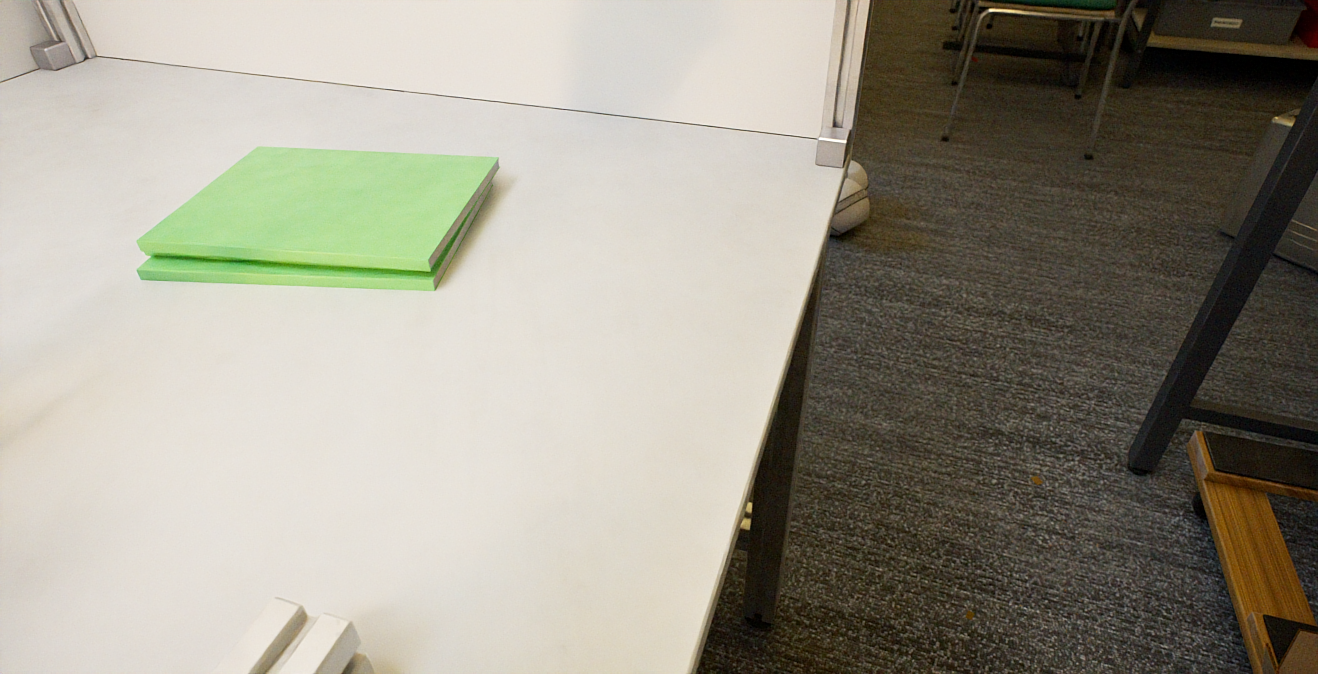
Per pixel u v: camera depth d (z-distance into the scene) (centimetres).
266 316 55.1
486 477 43.0
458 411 47.2
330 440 45.4
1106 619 120.3
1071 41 341.5
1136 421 154.5
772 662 115.5
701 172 72.1
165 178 72.6
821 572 127.8
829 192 68.8
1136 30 303.6
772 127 78.5
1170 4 285.4
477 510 41.2
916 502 139.1
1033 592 124.3
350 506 41.5
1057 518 135.8
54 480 43.1
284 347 52.3
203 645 35.2
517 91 85.1
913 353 172.1
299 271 57.9
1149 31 283.0
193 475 43.3
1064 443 150.0
